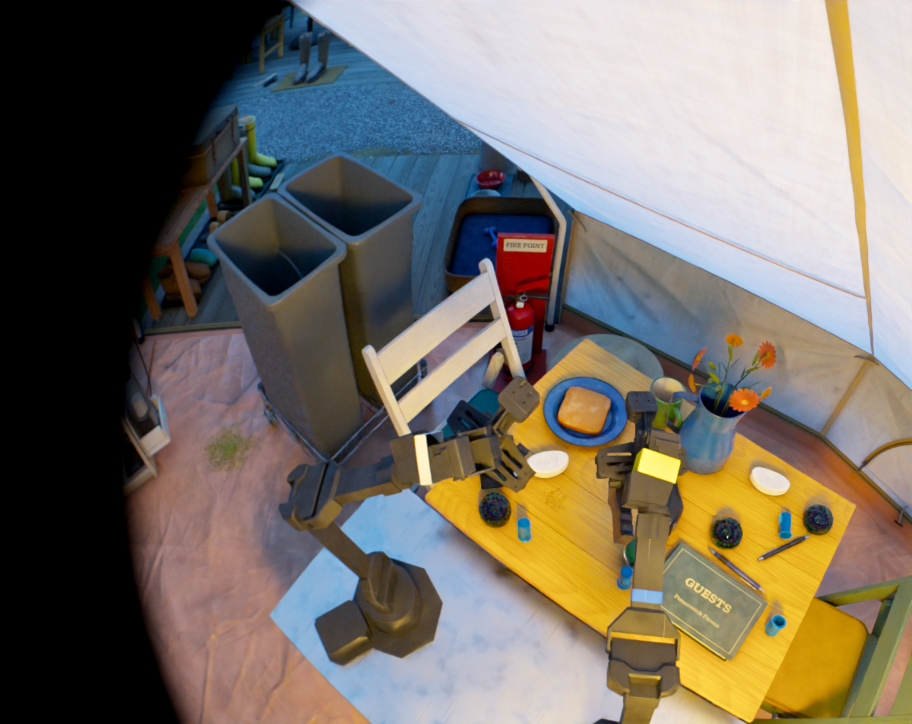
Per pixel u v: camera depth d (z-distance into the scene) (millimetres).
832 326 1635
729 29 229
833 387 2252
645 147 504
